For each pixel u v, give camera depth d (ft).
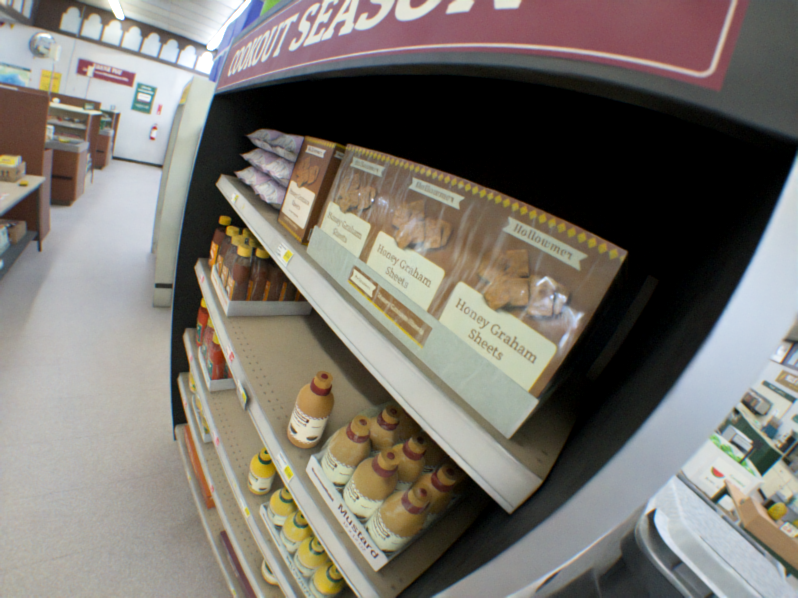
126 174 16.635
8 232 4.710
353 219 1.403
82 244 7.684
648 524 2.143
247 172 2.782
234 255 2.624
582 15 0.342
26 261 5.546
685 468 9.223
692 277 0.581
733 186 0.508
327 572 1.490
